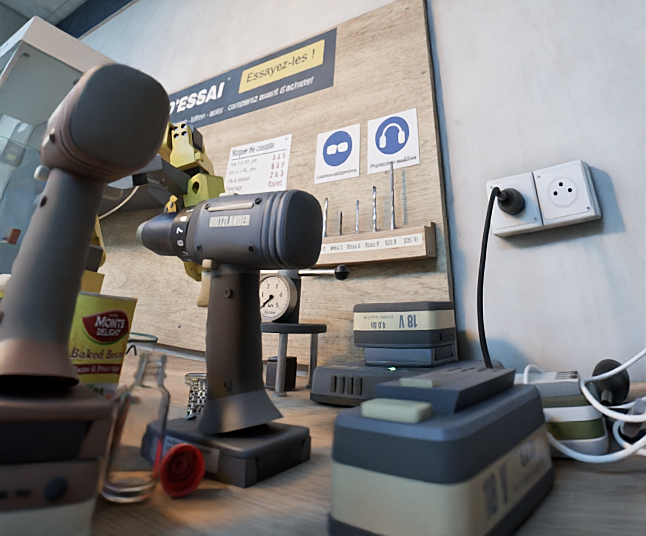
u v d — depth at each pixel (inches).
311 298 25.59
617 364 13.22
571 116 24.67
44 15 121.45
